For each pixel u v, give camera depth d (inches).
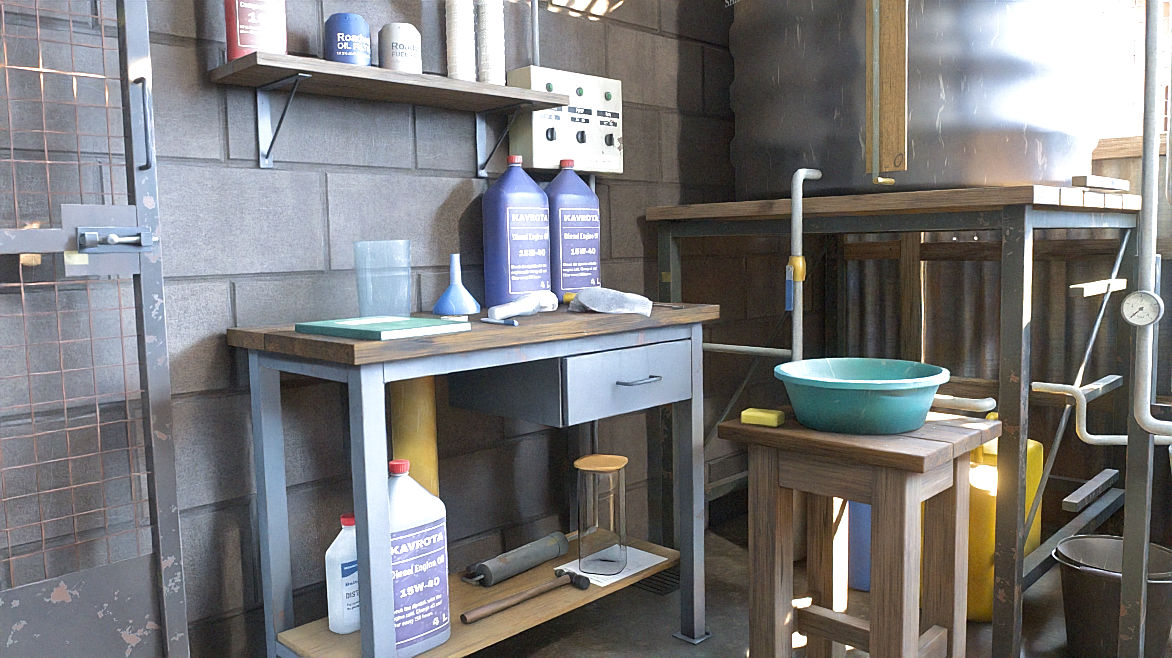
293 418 74.74
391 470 66.10
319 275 76.06
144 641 61.81
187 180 67.52
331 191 76.27
